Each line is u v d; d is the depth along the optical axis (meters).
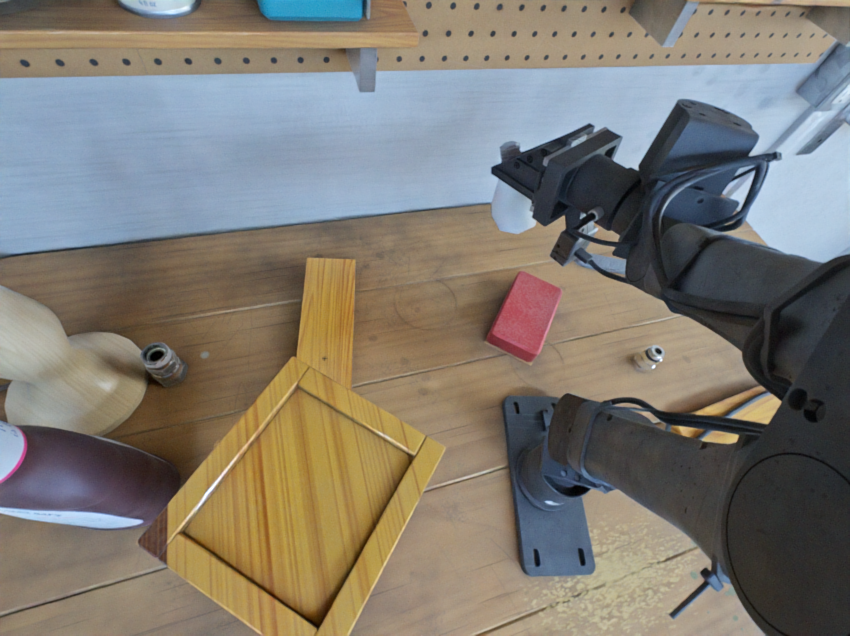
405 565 0.417
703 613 0.432
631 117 0.649
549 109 0.592
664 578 0.444
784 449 0.144
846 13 0.514
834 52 0.647
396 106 0.522
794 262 0.190
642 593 0.433
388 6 0.362
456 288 0.605
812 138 0.837
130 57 0.380
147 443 0.442
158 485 0.363
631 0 0.468
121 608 0.370
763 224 1.108
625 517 0.471
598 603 0.424
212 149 0.501
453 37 0.447
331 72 0.465
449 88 0.522
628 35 0.503
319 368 0.492
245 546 0.252
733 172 0.336
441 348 0.550
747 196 0.323
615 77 0.578
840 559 0.118
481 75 0.519
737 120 0.340
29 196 0.486
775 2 0.417
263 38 0.317
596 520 0.465
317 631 0.232
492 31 0.453
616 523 0.467
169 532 0.245
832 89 0.658
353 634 0.384
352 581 0.245
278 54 0.413
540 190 0.430
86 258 0.546
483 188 0.689
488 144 0.614
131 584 0.380
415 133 0.563
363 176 0.599
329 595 0.245
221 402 0.475
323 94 0.483
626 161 0.734
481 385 0.531
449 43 0.451
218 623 0.374
